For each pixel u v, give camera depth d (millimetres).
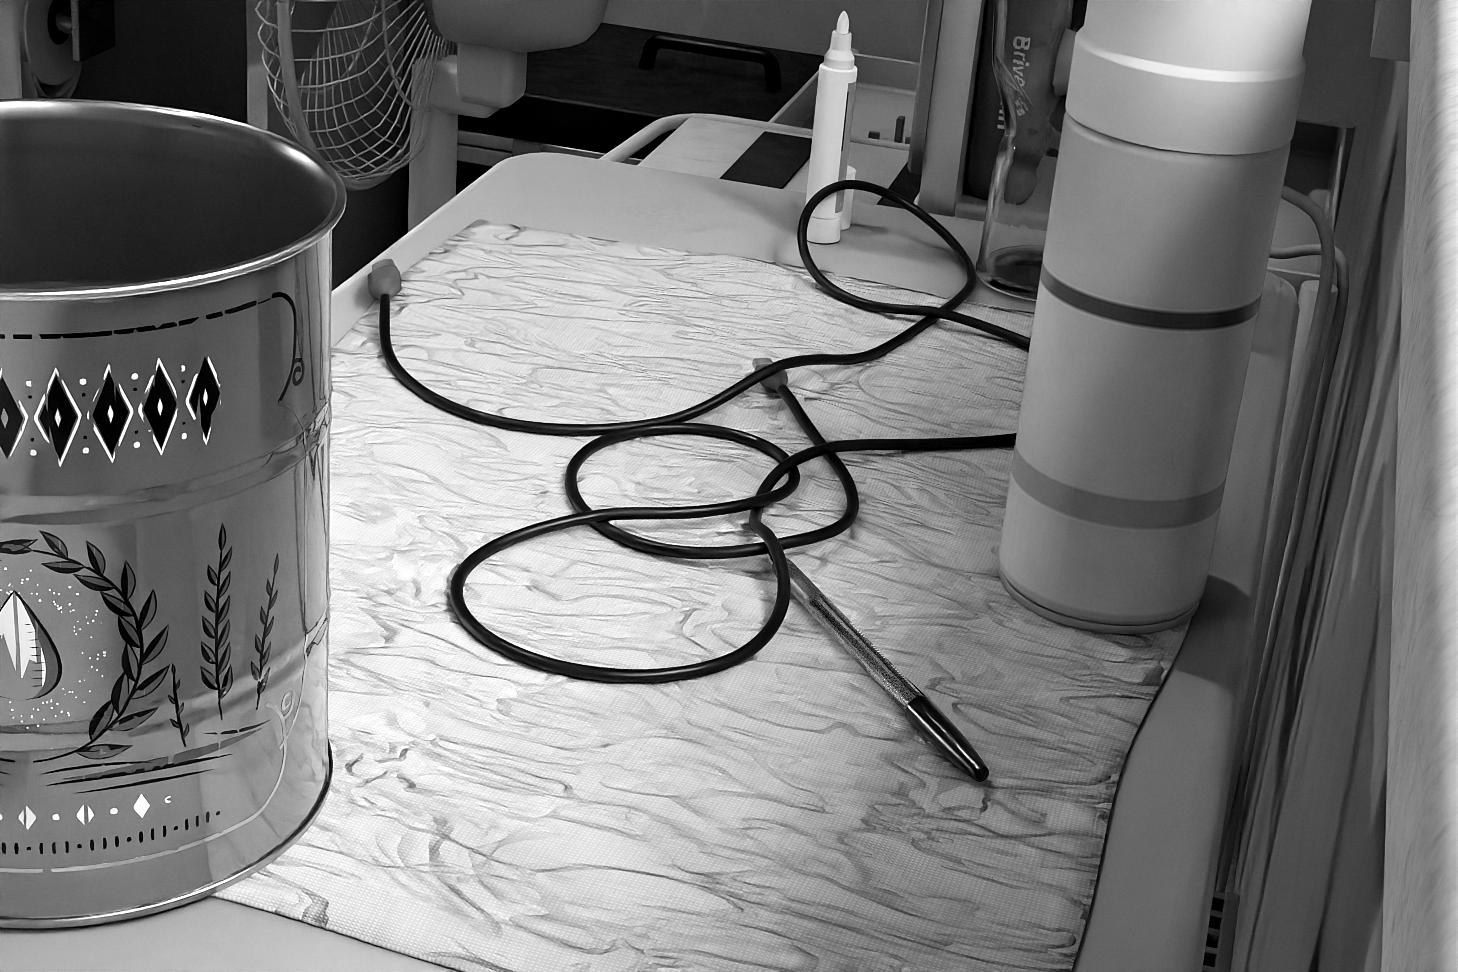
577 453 801
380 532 745
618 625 702
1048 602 723
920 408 872
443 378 860
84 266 614
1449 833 192
